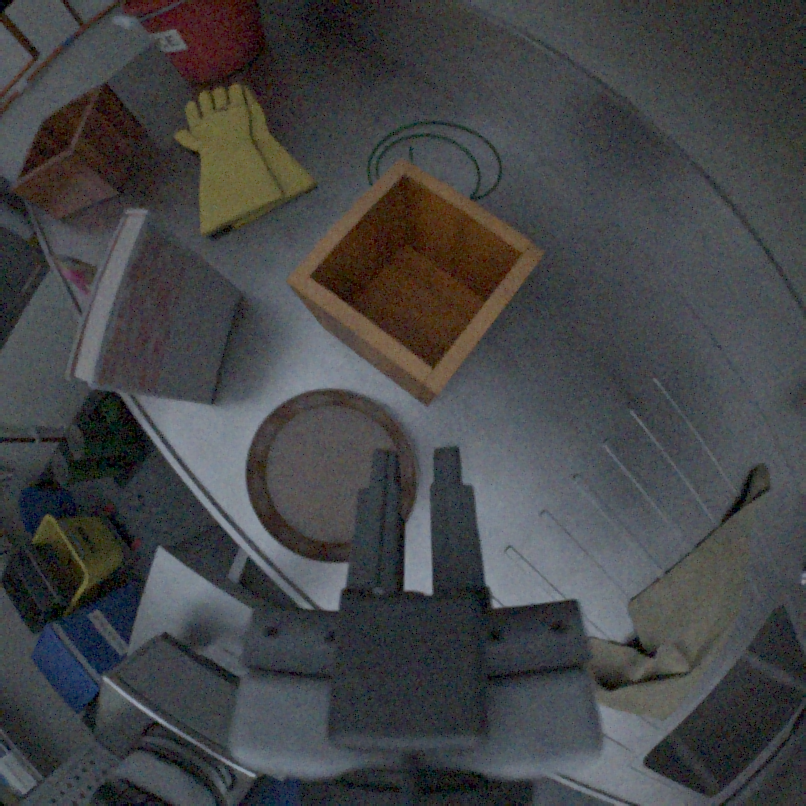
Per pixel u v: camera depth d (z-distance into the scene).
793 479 0.409
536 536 0.403
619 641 0.395
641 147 0.298
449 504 0.141
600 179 0.383
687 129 0.244
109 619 0.946
